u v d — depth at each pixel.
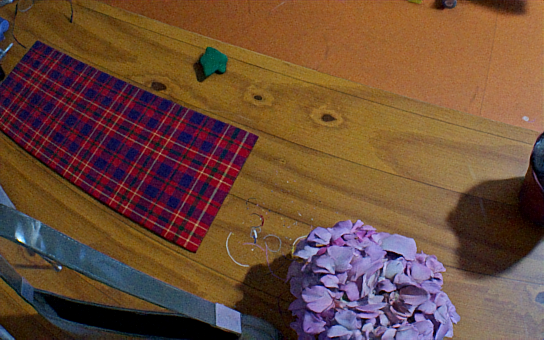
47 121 0.680
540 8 2.021
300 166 0.651
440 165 0.649
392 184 0.630
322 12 2.000
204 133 0.682
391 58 1.818
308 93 0.744
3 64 0.771
